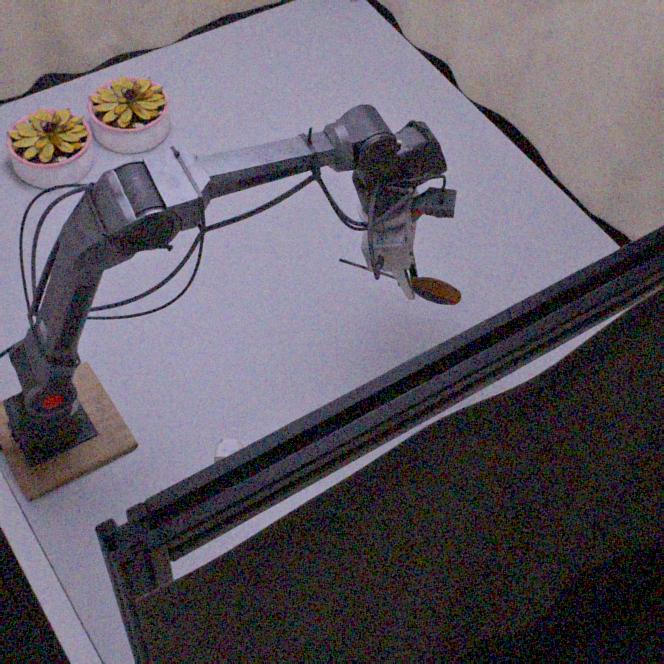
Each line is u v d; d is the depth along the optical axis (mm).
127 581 571
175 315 1502
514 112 1759
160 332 1483
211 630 635
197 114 1750
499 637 2105
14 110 1732
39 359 1219
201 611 603
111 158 1679
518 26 1641
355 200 1654
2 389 1413
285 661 786
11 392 1411
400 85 1821
